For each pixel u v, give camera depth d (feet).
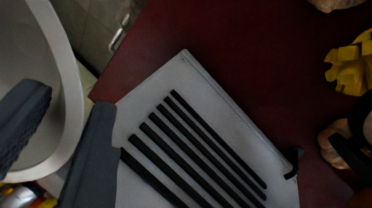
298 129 0.985
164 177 0.524
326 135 0.877
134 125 0.544
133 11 1.214
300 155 1.054
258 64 0.884
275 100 0.947
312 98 0.876
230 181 0.692
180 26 0.924
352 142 0.581
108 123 0.286
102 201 0.189
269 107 0.979
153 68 1.120
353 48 0.650
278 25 0.771
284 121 0.990
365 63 0.703
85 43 5.330
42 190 3.939
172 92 0.707
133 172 0.475
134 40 1.065
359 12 0.661
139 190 0.462
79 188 0.187
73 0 4.711
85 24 4.972
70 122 0.241
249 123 1.015
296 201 0.932
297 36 0.767
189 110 0.722
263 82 0.921
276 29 0.781
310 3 0.697
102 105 0.312
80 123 0.240
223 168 0.682
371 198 0.887
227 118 0.894
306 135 0.987
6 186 3.772
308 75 0.830
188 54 0.952
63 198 0.176
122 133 0.507
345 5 0.618
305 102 0.897
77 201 0.177
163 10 0.913
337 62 0.731
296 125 0.977
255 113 1.029
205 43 0.923
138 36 1.041
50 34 0.192
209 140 0.708
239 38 0.853
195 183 0.584
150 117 0.584
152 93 0.654
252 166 0.833
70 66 0.205
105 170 0.219
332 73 0.741
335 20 0.697
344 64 0.733
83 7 4.712
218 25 0.857
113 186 0.208
